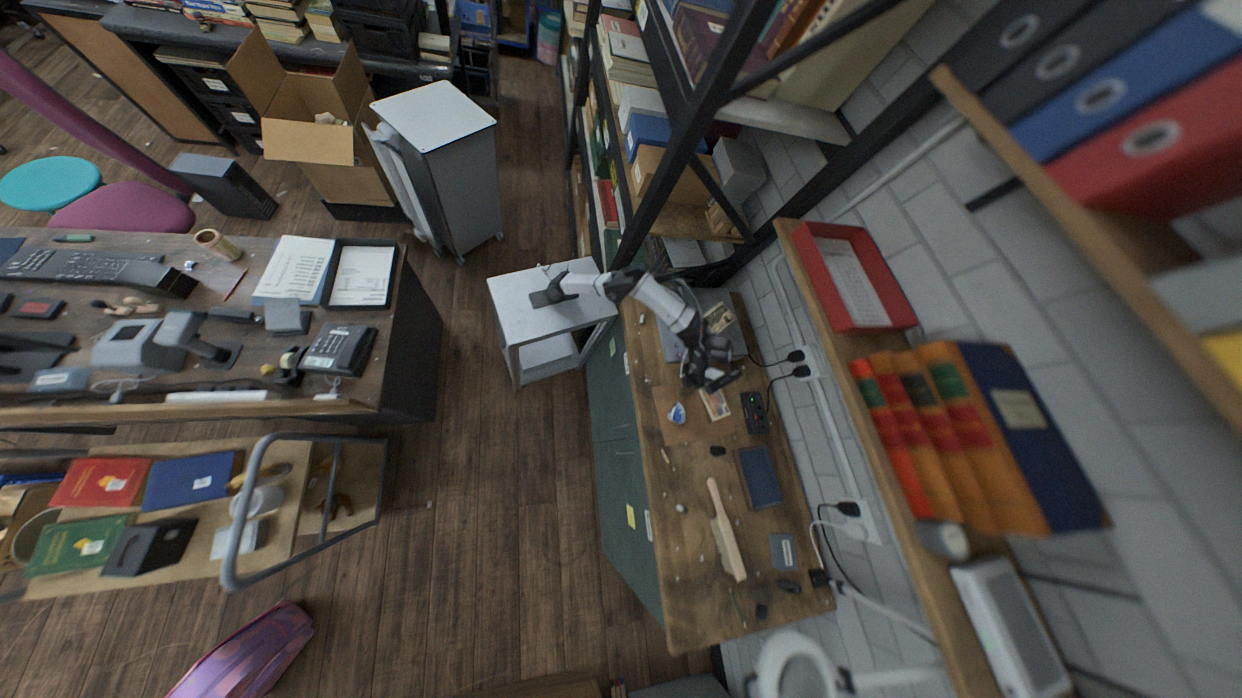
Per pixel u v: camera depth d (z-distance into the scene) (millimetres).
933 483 494
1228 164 297
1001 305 562
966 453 458
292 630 1119
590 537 1578
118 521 768
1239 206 357
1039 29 365
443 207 1561
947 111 630
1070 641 480
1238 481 359
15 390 785
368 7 1441
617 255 1164
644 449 921
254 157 2060
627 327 1076
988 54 409
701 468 932
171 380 871
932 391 500
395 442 1569
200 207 1841
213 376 898
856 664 816
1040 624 462
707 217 1158
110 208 1252
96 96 1999
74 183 1302
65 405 796
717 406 1019
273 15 1447
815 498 951
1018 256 540
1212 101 267
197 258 1022
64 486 766
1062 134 351
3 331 819
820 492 935
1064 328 491
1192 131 277
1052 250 502
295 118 1533
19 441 1258
